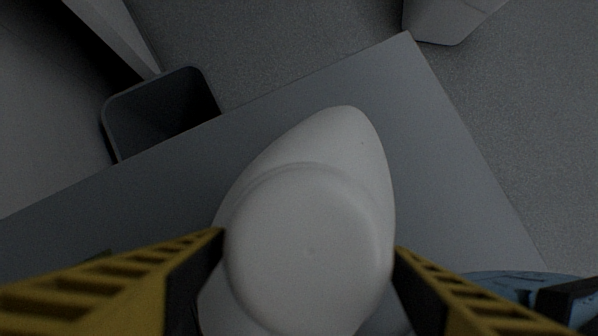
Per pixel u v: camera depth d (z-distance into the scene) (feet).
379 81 1.287
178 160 1.221
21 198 1.748
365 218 0.268
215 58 4.458
